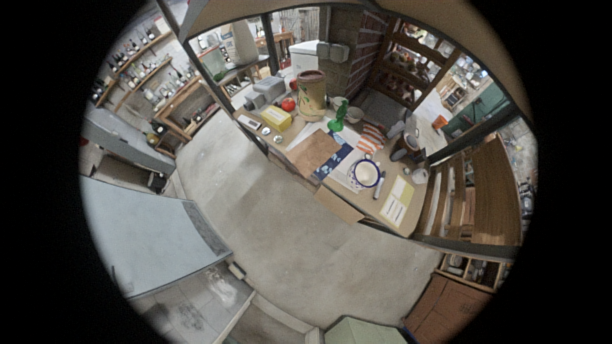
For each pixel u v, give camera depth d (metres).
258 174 1.170
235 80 1.777
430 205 0.306
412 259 0.700
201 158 1.280
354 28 0.227
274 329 0.412
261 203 1.045
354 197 0.362
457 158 0.242
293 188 1.105
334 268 0.773
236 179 1.148
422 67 0.634
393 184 0.372
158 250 0.240
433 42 1.583
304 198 1.063
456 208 0.175
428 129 1.426
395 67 0.519
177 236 0.462
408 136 0.398
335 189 0.376
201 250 0.553
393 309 0.443
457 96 1.546
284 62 2.093
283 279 0.730
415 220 0.305
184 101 1.212
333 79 0.489
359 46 0.305
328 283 0.706
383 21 0.275
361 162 0.317
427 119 1.540
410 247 0.767
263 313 0.519
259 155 1.264
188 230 0.611
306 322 0.483
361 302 0.568
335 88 0.530
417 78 0.466
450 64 0.221
